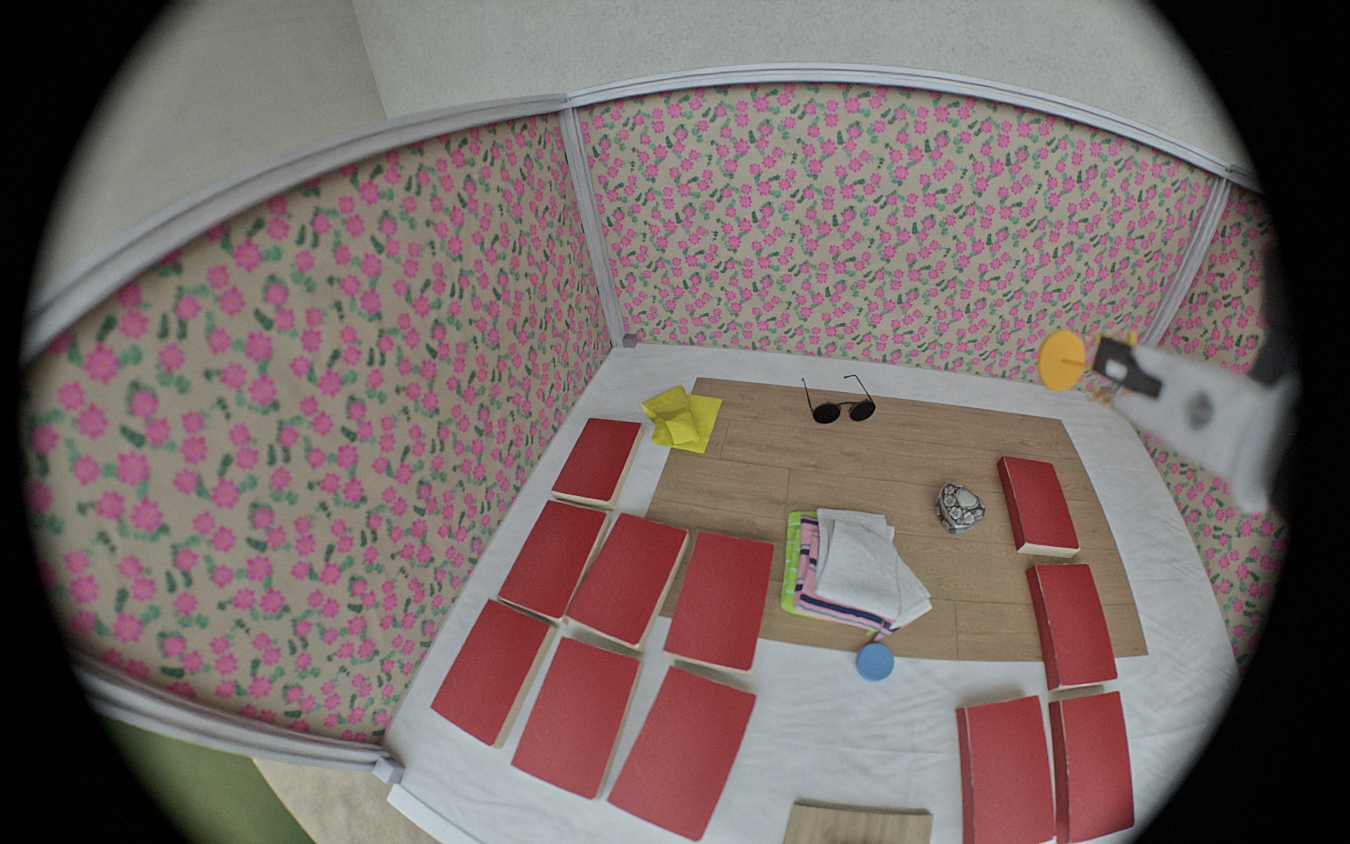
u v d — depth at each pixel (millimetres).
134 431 138
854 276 670
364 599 355
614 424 709
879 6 410
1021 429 578
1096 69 298
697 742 327
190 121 344
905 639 385
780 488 588
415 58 666
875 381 737
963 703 308
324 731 270
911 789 257
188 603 168
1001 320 606
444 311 450
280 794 645
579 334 791
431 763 328
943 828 213
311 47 515
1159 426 114
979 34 372
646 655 430
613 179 676
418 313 411
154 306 145
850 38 471
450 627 473
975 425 608
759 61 555
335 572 321
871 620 393
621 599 464
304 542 288
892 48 457
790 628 428
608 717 357
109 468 119
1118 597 315
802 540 490
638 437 691
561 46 613
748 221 665
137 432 141
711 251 731
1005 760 230
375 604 369
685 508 586
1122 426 518
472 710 365
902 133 465
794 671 389
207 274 181
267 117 501
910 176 508
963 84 361
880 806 253
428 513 456
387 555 391
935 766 267
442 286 439
